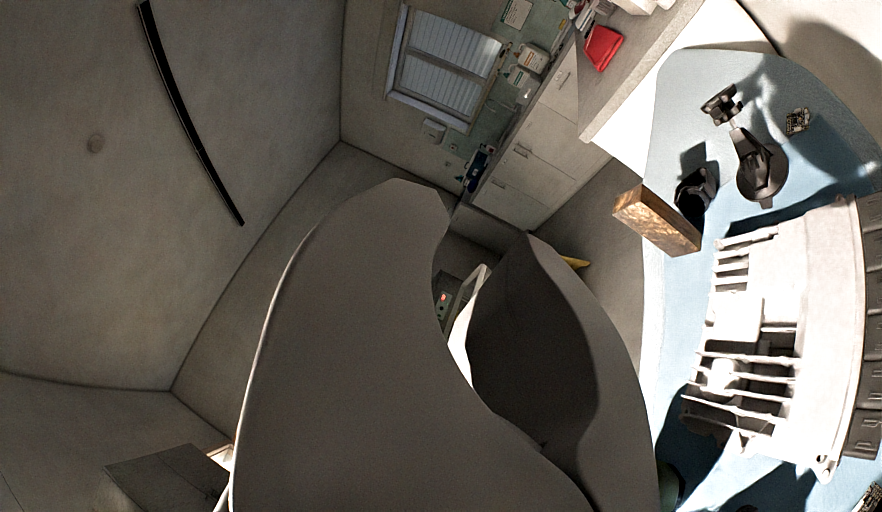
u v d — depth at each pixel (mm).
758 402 114
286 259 3291
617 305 1460
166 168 1489
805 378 71
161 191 1522
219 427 2233
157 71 1041
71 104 583
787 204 147
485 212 3482
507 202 3152
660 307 303
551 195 2801
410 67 3067
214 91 1598
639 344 1156
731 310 179
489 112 2988
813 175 113
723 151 260
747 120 217
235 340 2713
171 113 1320
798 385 75
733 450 115
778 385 102
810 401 59
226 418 2306
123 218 1239
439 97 3286
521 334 77
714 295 202
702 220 276
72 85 540
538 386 62
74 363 903
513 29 2135
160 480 702
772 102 170
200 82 1426
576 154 2297
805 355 79
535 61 2100
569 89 1864
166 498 623
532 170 2655
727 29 324
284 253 3315
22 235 468
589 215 2257
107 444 771
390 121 3640
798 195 133
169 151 1453
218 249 2530
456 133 3408
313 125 3313
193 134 1557
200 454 1196
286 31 1931
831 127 83
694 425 170
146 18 736
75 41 431
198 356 2491
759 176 177
